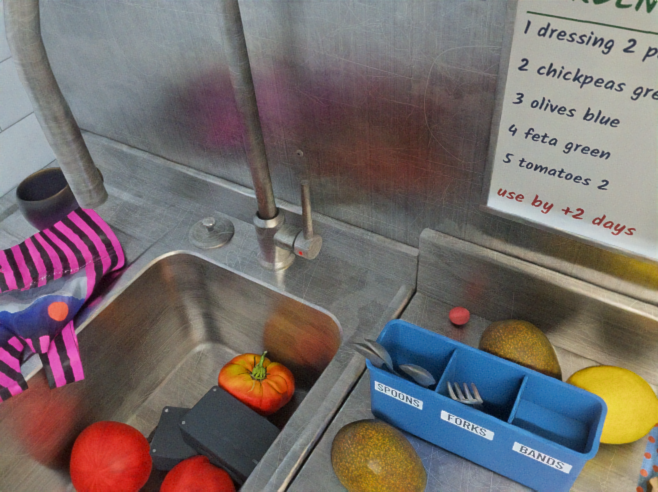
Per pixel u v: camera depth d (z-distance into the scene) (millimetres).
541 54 448
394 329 574
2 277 782
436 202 630
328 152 672
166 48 708
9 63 889
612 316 572
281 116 675
